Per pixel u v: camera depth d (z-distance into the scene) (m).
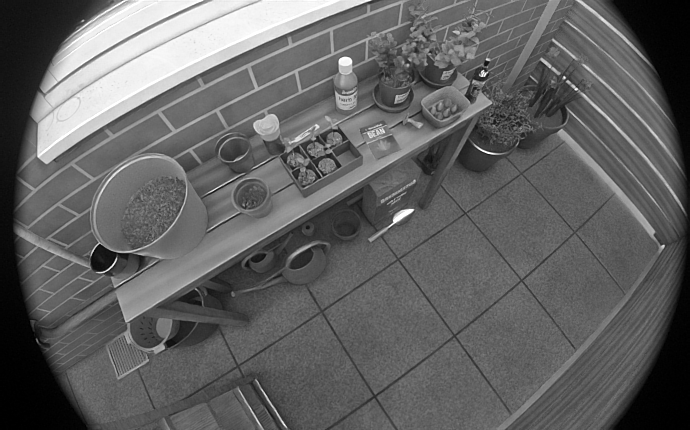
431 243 1.496
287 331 1.341
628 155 1.421
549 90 1.493
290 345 1.318
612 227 1.519
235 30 0.569
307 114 0.860
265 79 0.706
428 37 0.783
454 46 0.731
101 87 0.521
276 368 1.280
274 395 1.237
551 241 1.493
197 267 0.689
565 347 1.291
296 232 1.524
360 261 1.463
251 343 1.321
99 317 1.093
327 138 0.777
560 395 1.077
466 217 1.549
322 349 1.311
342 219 1.499
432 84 0.877
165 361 1.283
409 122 0.846
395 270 1.445
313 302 1.390
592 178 1.639
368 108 0.875
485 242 1.496
